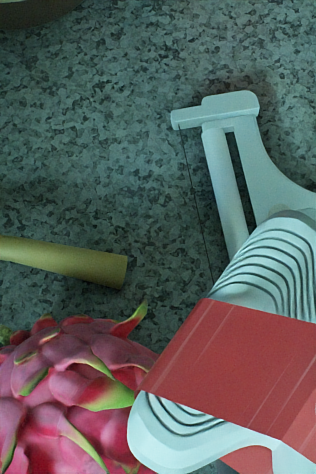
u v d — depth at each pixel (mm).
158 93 613
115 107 609
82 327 486
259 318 313
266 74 620
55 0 611
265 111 611
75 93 612
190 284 568
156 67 620
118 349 468
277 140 604
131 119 606
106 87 614
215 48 626
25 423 454
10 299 562
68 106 608
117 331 485
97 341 472
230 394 298
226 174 579
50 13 619
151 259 573
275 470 332
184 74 619
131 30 629
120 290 566
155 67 620
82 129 603
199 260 574
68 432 426
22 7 605
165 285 568
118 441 449
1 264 570
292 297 334
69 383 451
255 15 636
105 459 451
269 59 624
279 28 633
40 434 448
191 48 626
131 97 612
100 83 615
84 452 444
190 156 598
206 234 580
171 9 636
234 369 304
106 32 628
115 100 611
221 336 317
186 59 623
